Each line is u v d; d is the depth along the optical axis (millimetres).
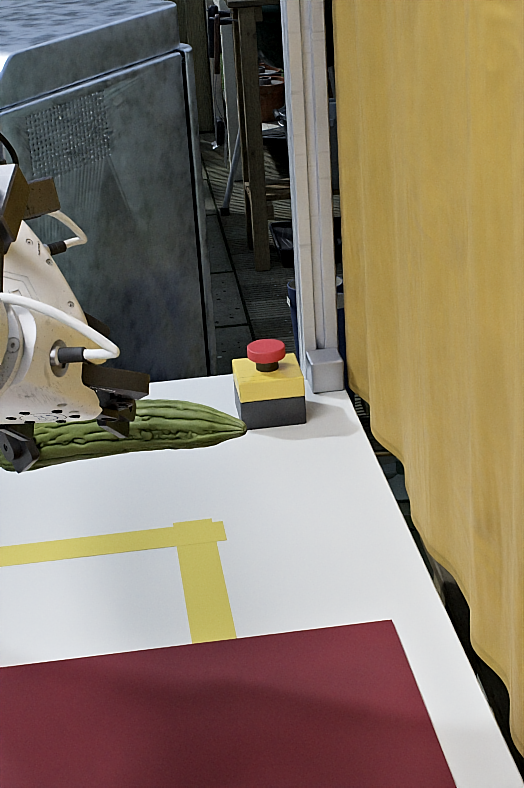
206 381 1633
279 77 5380
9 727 1066
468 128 990
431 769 994
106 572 1265
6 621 1202
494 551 1056
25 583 1256
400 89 1194
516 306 928
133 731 1053
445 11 1027
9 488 1422
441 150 1083
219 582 1238
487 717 1046
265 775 999
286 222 4589
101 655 1144
